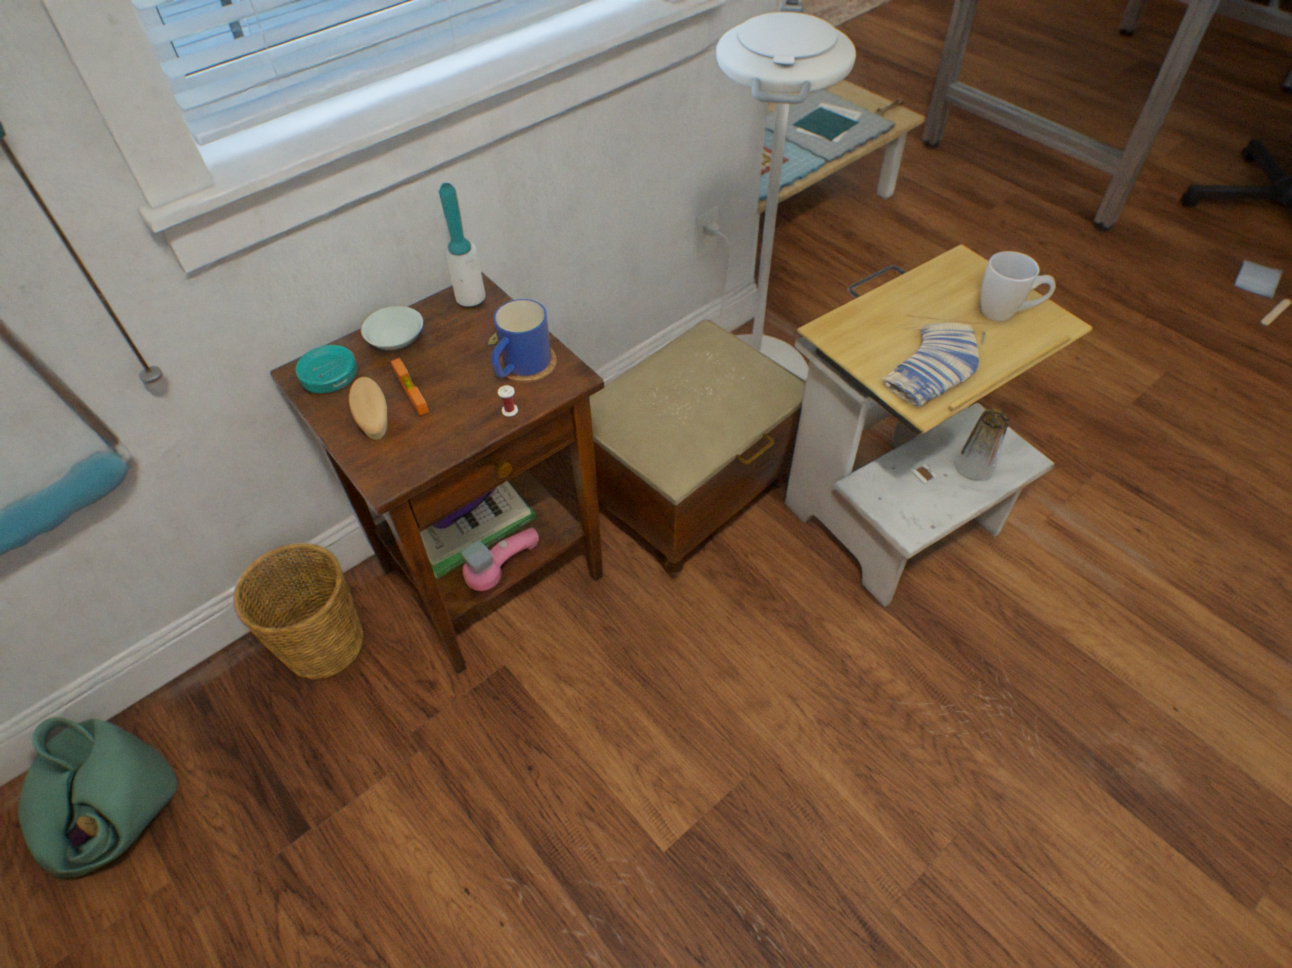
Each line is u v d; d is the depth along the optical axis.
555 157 1.628
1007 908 1.447
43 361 1.190
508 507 1.759
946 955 1.405
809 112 2.585
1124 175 2.513
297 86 1.298
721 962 1.404
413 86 1.398
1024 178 2.837
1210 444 2.091
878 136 2.514
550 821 1.551
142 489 1.456
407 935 1.437
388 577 1.888
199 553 1.617
